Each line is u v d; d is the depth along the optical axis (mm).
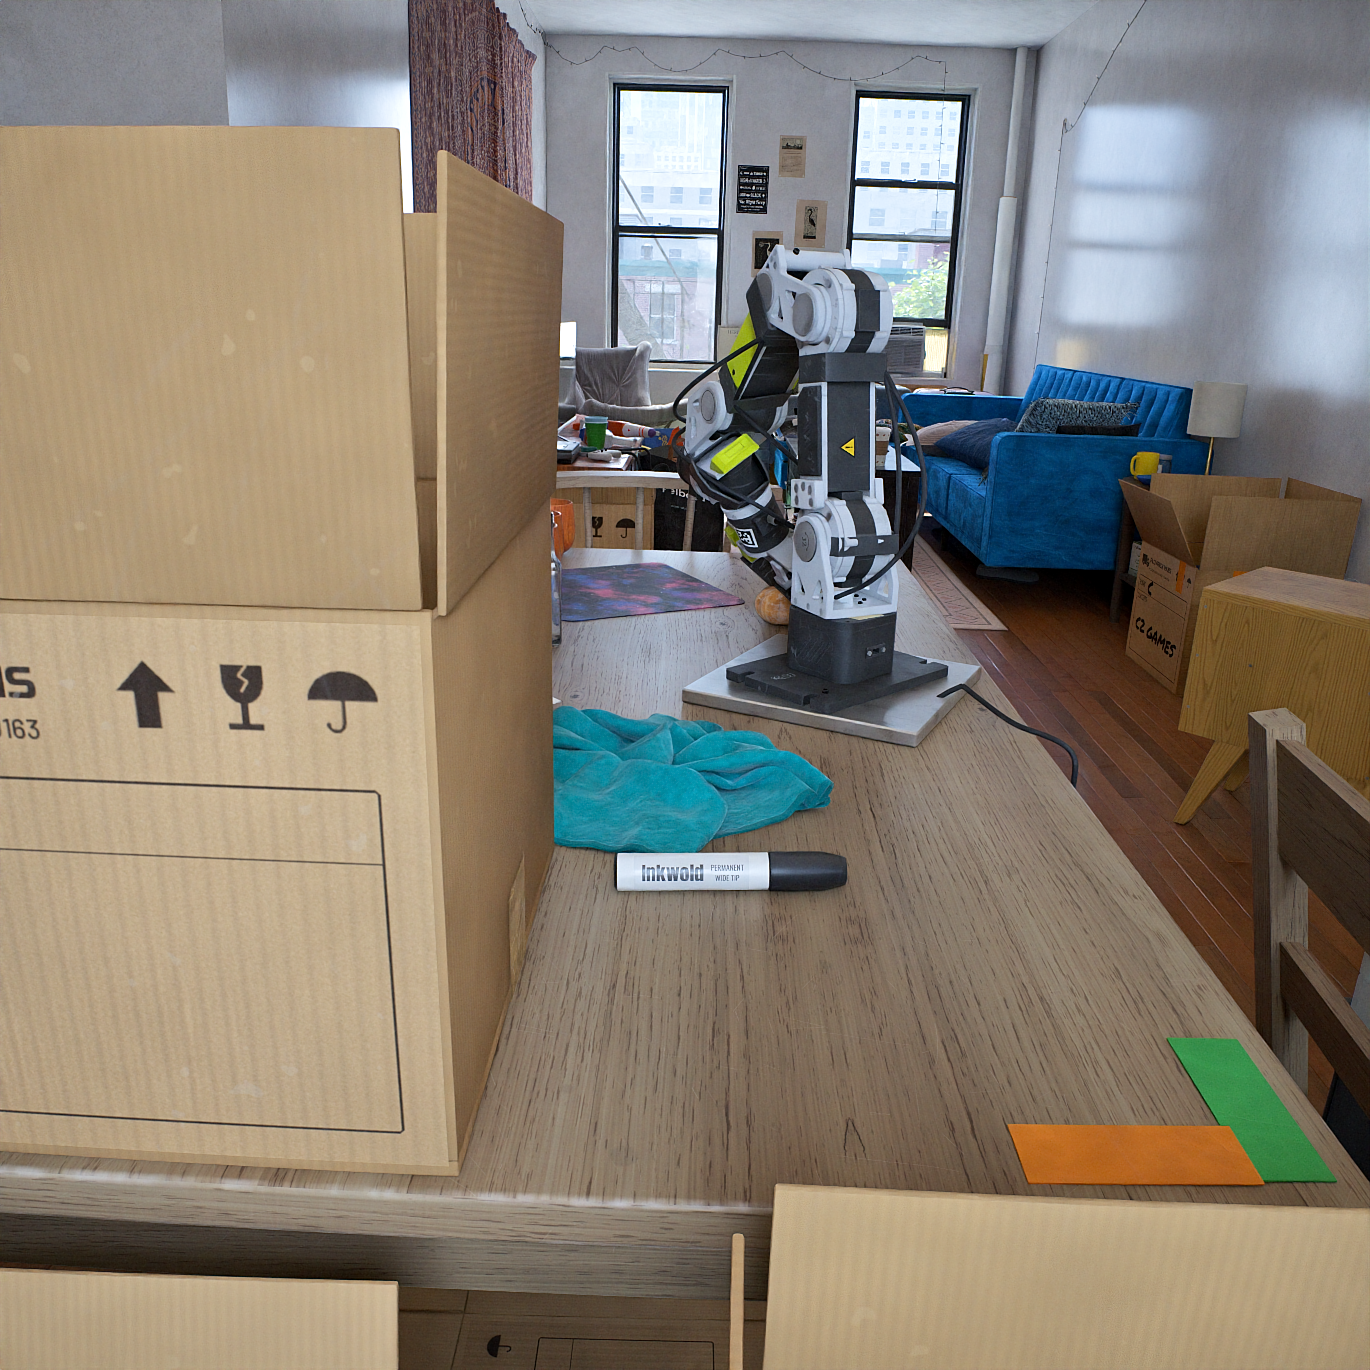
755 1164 470
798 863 685
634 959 618
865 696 998
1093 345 5767
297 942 423
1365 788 2267
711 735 858
